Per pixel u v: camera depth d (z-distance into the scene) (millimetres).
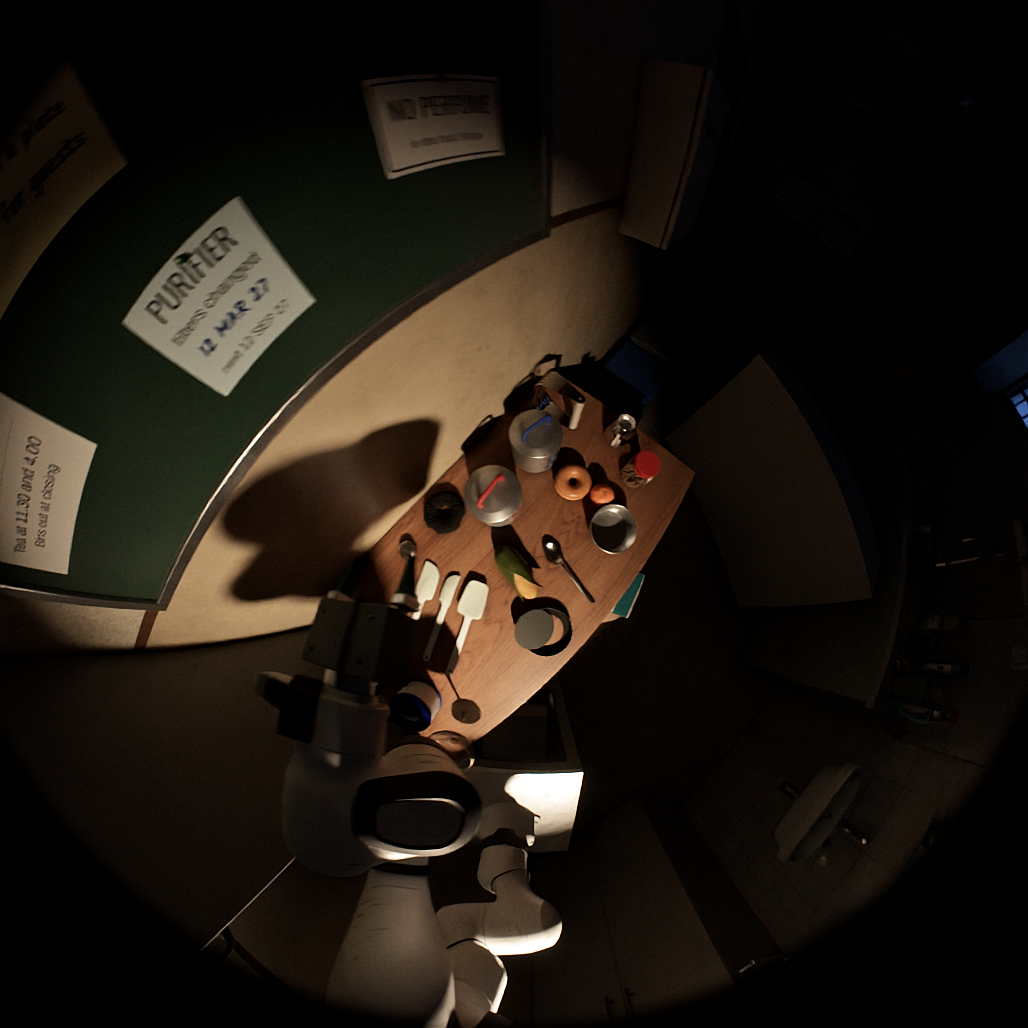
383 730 128
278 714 235
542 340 624
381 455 424
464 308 360
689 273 2025
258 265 118
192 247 65
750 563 856
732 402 885
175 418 114
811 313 1194
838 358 1023
